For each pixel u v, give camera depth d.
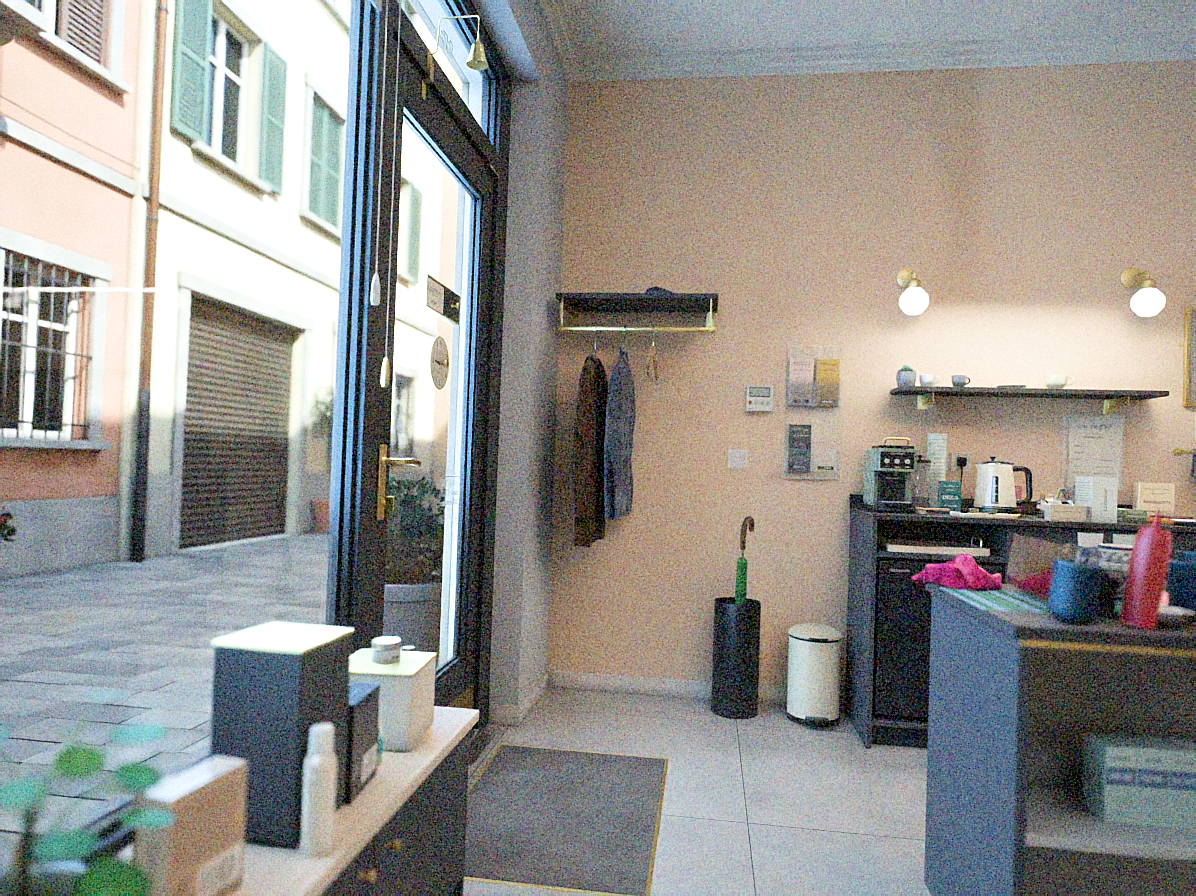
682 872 1.999
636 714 3.258
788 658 3.461
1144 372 3.283
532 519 3.214
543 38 3.133
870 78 3.469
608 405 3.078
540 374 3.277
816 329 3.477
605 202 3.625
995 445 3.360
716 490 3.522
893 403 3.423
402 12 2.036
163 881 0.927
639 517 3.569
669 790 2.503
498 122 2.979
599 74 3.624
